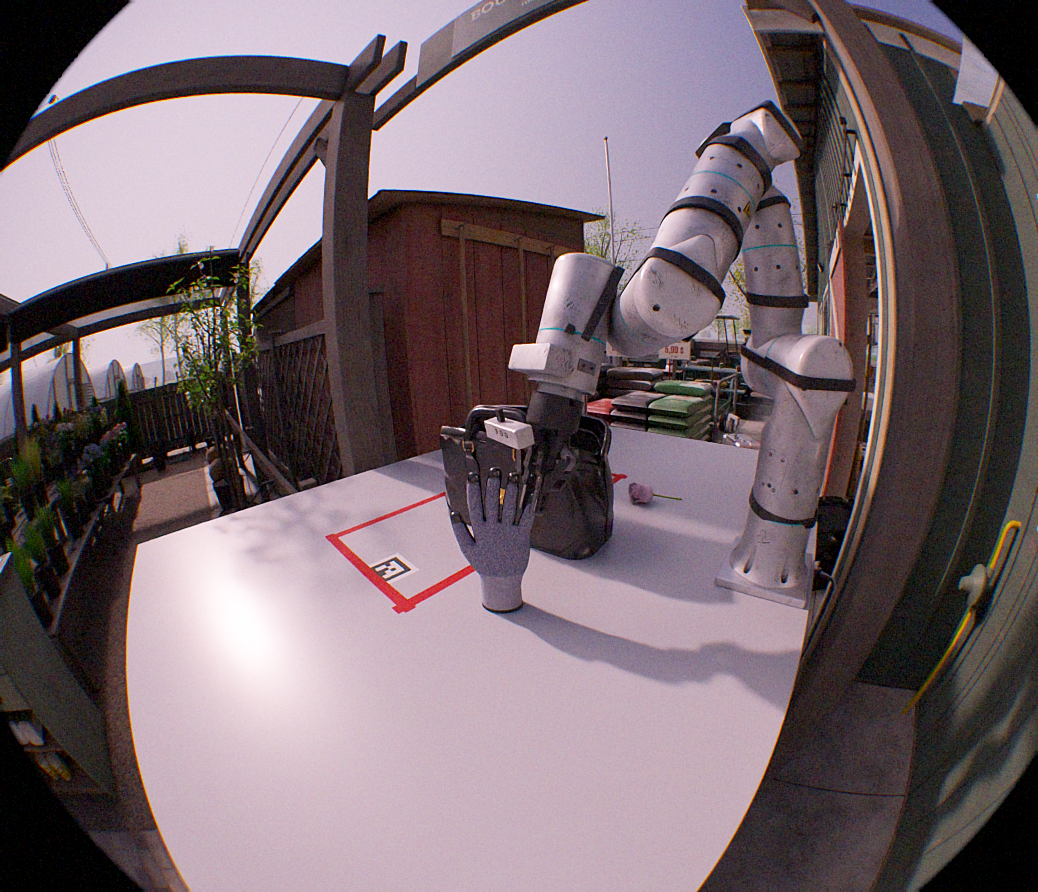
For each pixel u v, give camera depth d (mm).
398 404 1679
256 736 284
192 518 2579
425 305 1560
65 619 811
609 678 430
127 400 3617
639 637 500
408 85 950
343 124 966
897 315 761
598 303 473
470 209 1627
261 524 837
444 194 1393
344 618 538
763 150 356
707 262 357
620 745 327
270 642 455
